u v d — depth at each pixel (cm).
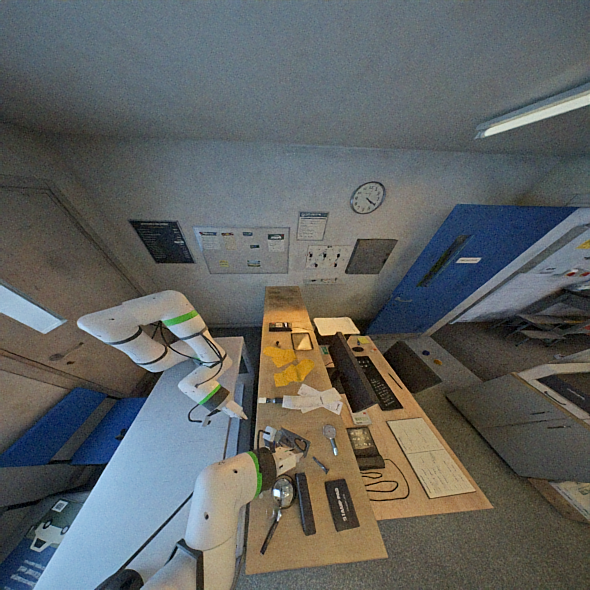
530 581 84.2
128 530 47.4
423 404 158.6
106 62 45.0
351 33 35.8
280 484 53.5
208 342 66.2
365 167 113.8
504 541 94.2
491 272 148.3
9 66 47.2
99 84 53.7
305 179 117.0
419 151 109.0
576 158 110.0
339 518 49.3
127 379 143.3
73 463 91.9
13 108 69.5
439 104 59.8
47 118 77.6
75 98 61.5
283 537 47.1
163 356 71.9
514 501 107.2
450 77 47.3
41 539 70.6
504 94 53.8
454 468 75.8
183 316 60.8
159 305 56.0
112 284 132.3
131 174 109.8
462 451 128.6
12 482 79.9
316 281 179.2
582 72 44.5
